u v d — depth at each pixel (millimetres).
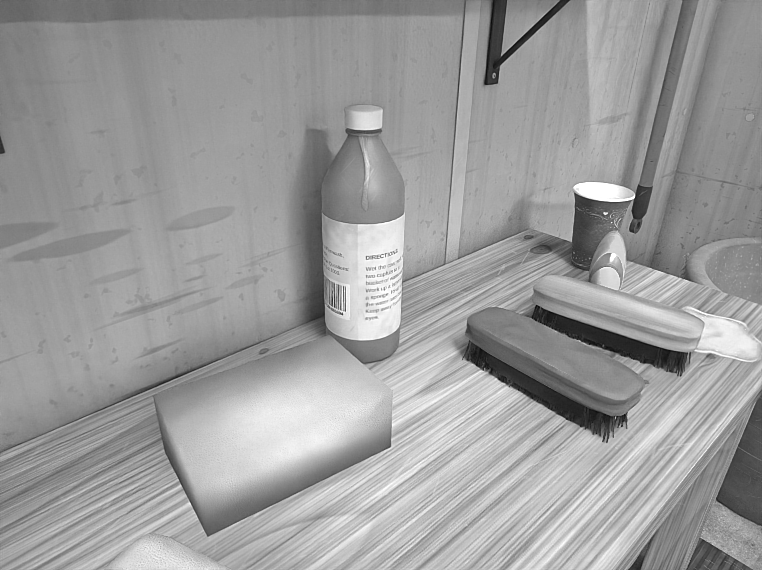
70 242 451
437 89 677
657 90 1091
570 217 1031
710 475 746
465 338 636
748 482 969
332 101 578
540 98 831
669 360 581
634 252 1314
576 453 480
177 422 417
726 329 661
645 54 1006
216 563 321
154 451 473
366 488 442
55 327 468
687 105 1219
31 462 460
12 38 381
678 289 751
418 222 740
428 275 775
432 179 729
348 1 549
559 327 644
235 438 403
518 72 773
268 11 497
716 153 1238
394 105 638
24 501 425
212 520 397
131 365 528
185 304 545
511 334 551
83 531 403
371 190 504
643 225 1292
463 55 684
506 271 791
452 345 623
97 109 431
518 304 707
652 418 521
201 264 541
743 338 644
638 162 1150
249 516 417
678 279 778
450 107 704
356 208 508
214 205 528
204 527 400
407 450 479
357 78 589
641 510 428
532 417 519
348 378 468
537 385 530
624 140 1070
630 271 798
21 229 424
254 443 399
